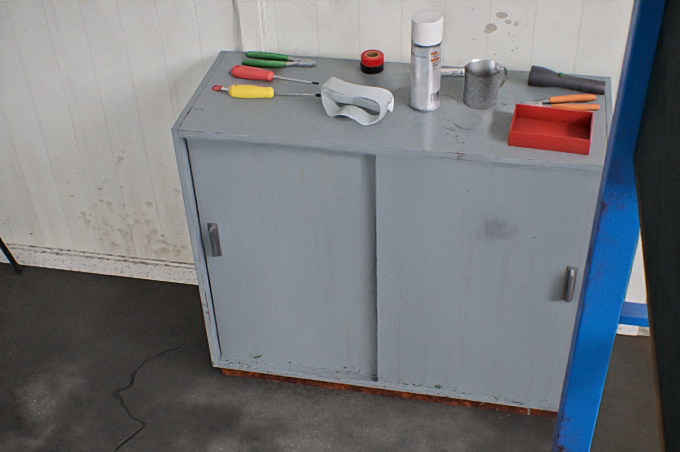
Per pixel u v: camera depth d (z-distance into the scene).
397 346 2.199
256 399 2.363
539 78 1.978
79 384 2.423
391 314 2.135
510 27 2.033
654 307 0.640
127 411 2.345
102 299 2.683
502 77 1.969
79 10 2.227
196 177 2.020
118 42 2.263
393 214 1.947
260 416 2.319
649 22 0.743
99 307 2.656
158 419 2.321
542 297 2.010
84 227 2.693
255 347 2.337
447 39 2.081
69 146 2.507
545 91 1.991
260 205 2.034
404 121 1.911
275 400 2.359
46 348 2.532
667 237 0.618
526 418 2.288
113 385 2.416
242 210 2.054
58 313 2.642
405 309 2.116
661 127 0.687
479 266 1.990
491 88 1.910
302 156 1.926
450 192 1.881
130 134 2.438
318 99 1.993
